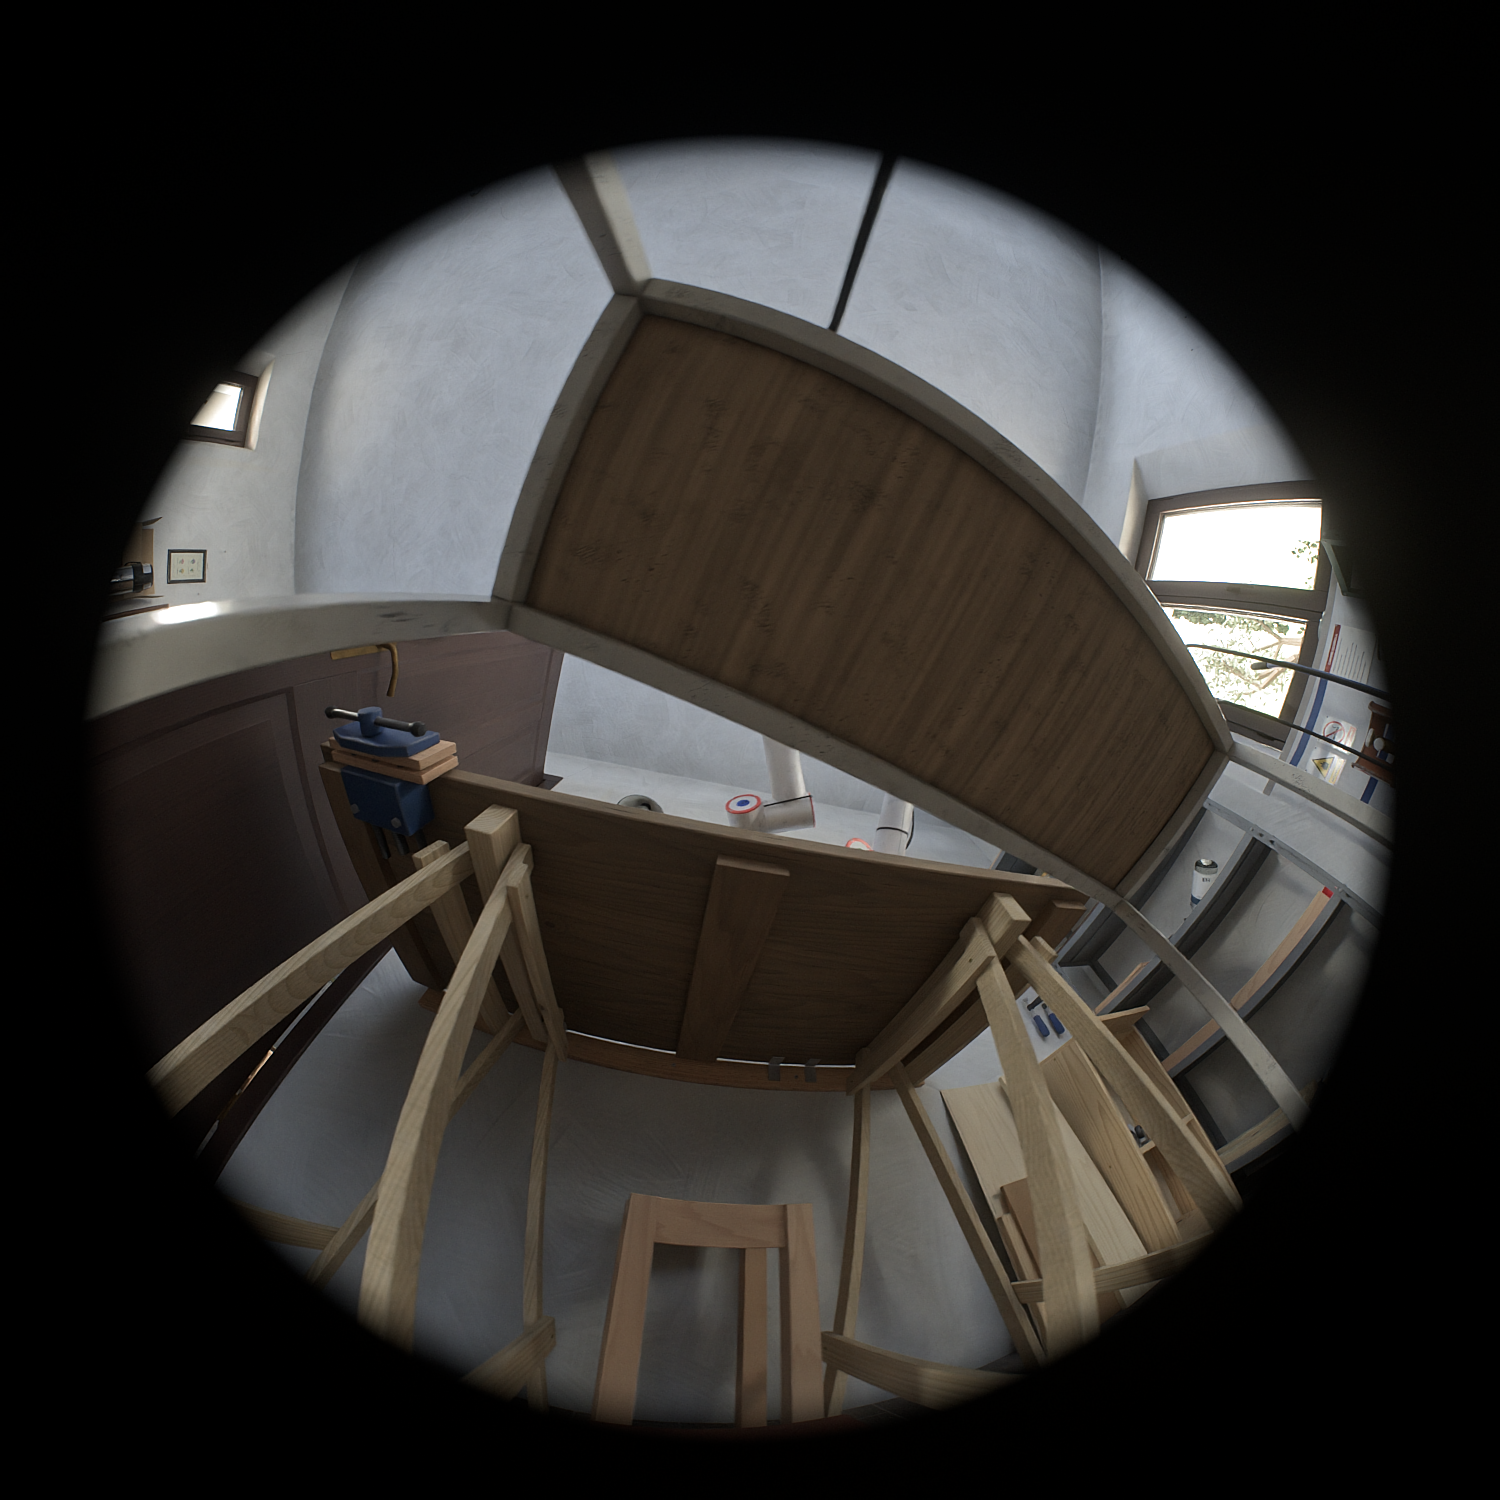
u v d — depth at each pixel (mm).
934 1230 421
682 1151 567
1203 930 710
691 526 239
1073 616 248
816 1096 729
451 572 1688
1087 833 354
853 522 233
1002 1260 326
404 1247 78
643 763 2253
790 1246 269
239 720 303
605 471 217
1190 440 587
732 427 203
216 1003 254
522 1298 232
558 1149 509
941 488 214
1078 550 218
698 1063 744
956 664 278
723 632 276
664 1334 234
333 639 110
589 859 487
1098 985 1116
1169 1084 506
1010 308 823
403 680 686
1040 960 429
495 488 1481
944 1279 317
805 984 607
